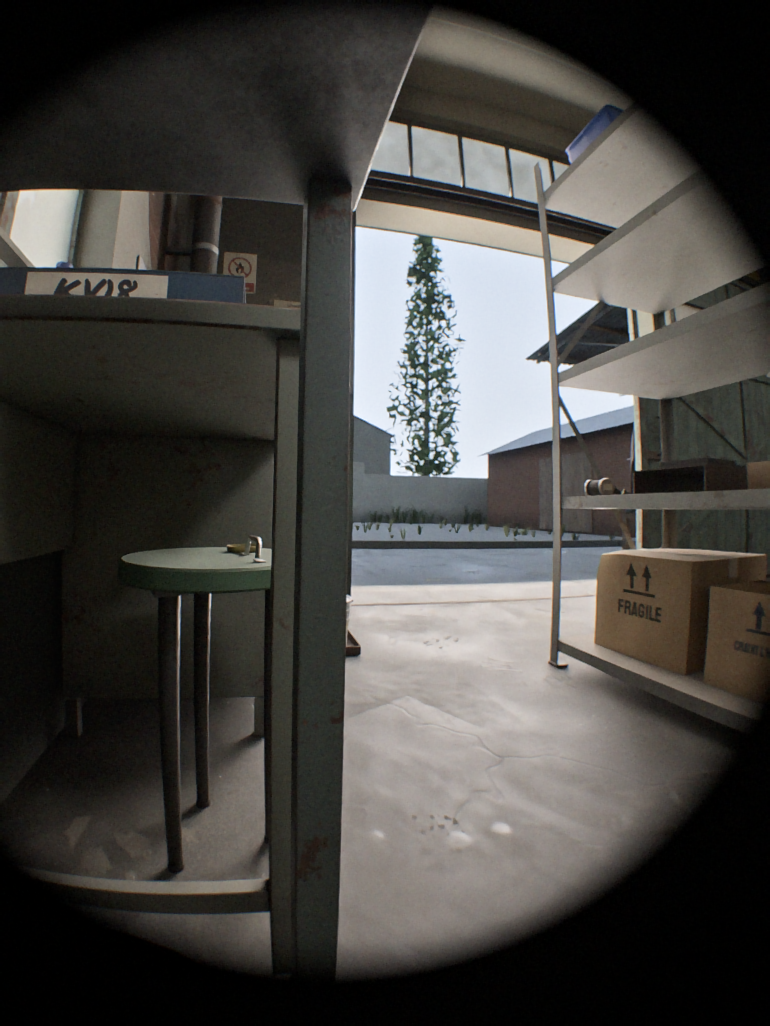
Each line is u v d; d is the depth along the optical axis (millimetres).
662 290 1481
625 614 1316
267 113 250
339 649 298
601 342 4535
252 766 889
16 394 620
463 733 1040
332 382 306
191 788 798
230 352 454
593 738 976
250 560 642
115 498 992
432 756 938
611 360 1276
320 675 295
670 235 1146
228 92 232
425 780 846
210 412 752
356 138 271
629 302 1607
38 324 371
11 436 692
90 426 897
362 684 1358
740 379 1313
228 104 241
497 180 3014
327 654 297
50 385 576
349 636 1830
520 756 922
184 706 1162
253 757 925
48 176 291
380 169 2851
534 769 866
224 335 408
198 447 1030
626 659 1255
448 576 3610
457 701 1230
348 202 314
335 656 297
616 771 825
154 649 992
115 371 519
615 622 1353
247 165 297
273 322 396
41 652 893
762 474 872
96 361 480
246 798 778
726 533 3023
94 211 1268
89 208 1265
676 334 1037
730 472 1028
